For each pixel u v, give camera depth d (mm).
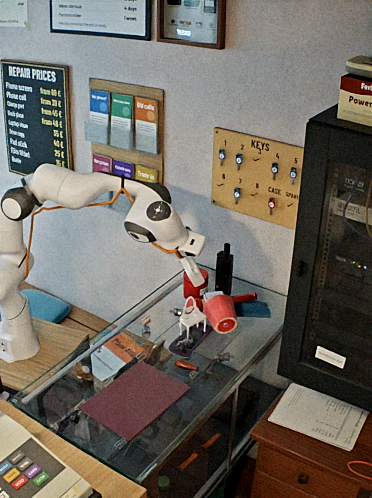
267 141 1974
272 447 1839
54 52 2382
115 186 1781
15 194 1727
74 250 2832
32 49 2449
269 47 1836
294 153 1934
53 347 2187
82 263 2836
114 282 2755
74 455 1503
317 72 1780
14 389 2002
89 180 1742
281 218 2070
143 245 2544
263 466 1937
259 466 1949
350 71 1398
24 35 2443
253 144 2010
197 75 2039
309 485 1848
